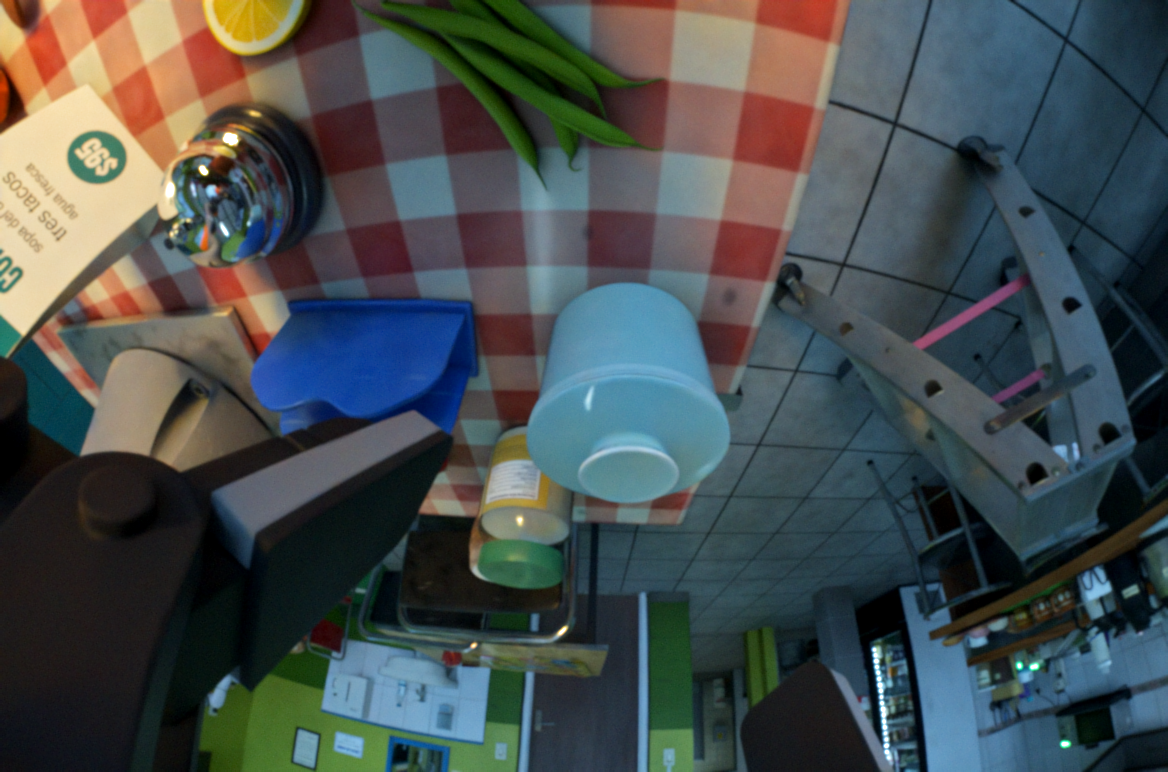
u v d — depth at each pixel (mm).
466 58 121
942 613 2948
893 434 1456
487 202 193
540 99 136
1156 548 508
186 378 260
